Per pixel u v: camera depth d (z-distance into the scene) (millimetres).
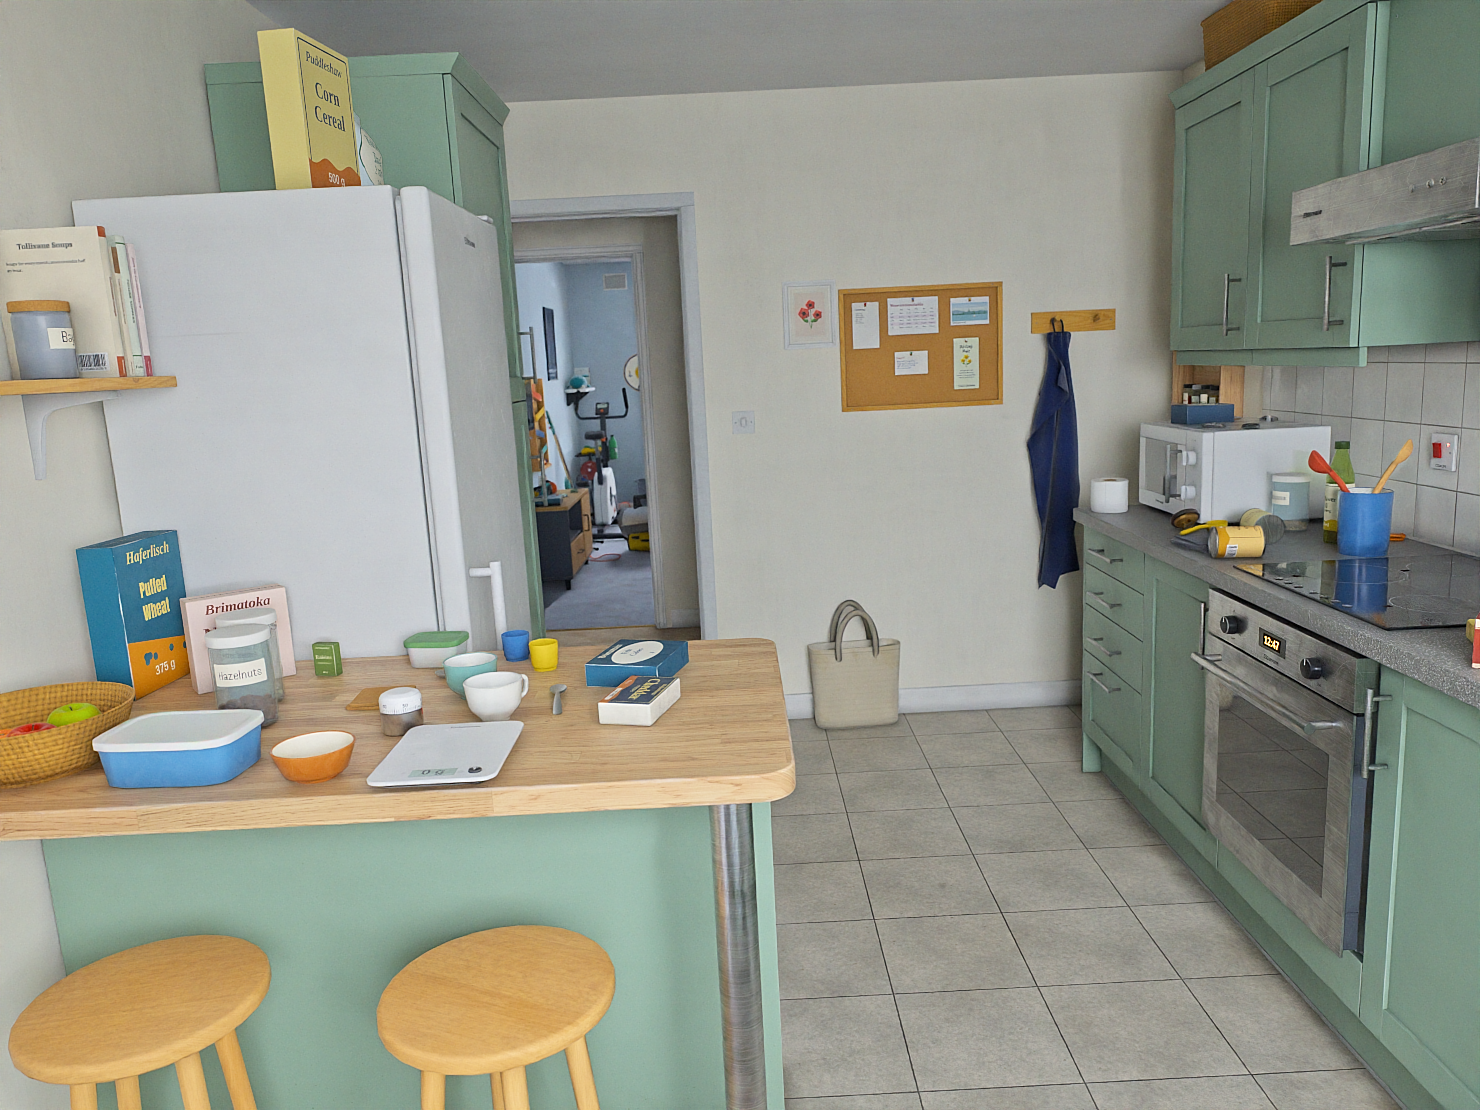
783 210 3972
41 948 1770
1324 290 2404
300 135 1938
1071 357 4084
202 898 1778
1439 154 1843
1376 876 1944
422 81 2460
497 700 1608
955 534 4203
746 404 4100
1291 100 2598
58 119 1927
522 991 1399
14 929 1708
